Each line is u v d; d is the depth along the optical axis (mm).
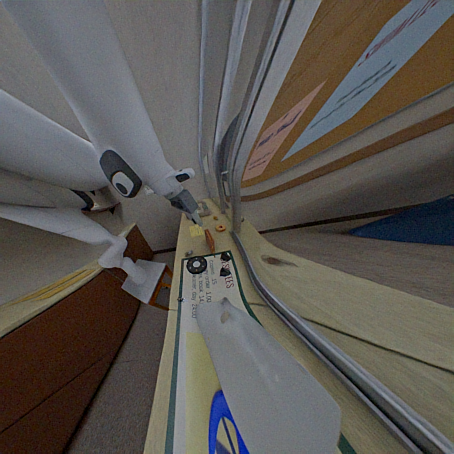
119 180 160
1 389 541
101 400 775
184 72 675
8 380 545
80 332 640
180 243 573
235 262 359
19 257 712
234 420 141
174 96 699
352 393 166
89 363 698
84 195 332
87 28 105
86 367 691
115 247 443
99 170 241
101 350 731
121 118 116
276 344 158
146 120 126
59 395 642
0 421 558
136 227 1504
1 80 840
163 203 1307
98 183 250
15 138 197
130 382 748
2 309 638
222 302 244
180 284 361
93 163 233
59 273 772
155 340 803
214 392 167
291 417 150
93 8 107
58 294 588
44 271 743
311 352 179
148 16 648
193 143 777
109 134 127
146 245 1751
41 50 116
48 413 632
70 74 114
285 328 190
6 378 541
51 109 840
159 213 1421
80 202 326
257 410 148
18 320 530
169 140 776
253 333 174
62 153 214
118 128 120
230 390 150
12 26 743
